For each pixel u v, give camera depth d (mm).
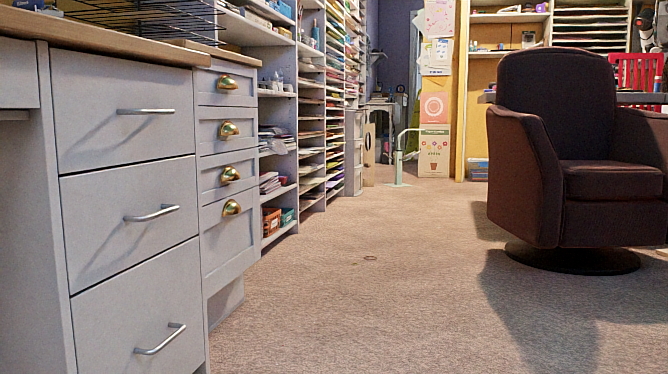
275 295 1699
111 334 768
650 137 2001
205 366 1094
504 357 1259
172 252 940
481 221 2873
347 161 3693
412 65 7269
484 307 1591
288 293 1719
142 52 781
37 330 675
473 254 2196
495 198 2191
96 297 731
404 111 7331
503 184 2095
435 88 4767
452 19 4614
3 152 640
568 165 1873
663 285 1778
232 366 1216
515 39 4540
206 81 1217
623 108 2210
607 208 1806
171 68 912
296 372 1189
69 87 662
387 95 5970
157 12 1218
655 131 1987
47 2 953
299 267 2011
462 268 1997
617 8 4000
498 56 4461
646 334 1378
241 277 1624
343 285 1800
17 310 677
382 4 7238
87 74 695
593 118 2220
